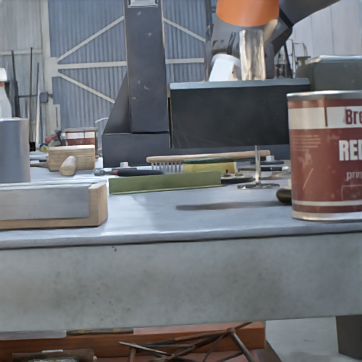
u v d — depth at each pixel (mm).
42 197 1002
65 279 935
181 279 925
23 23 16084
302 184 942
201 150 2142
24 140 1270
